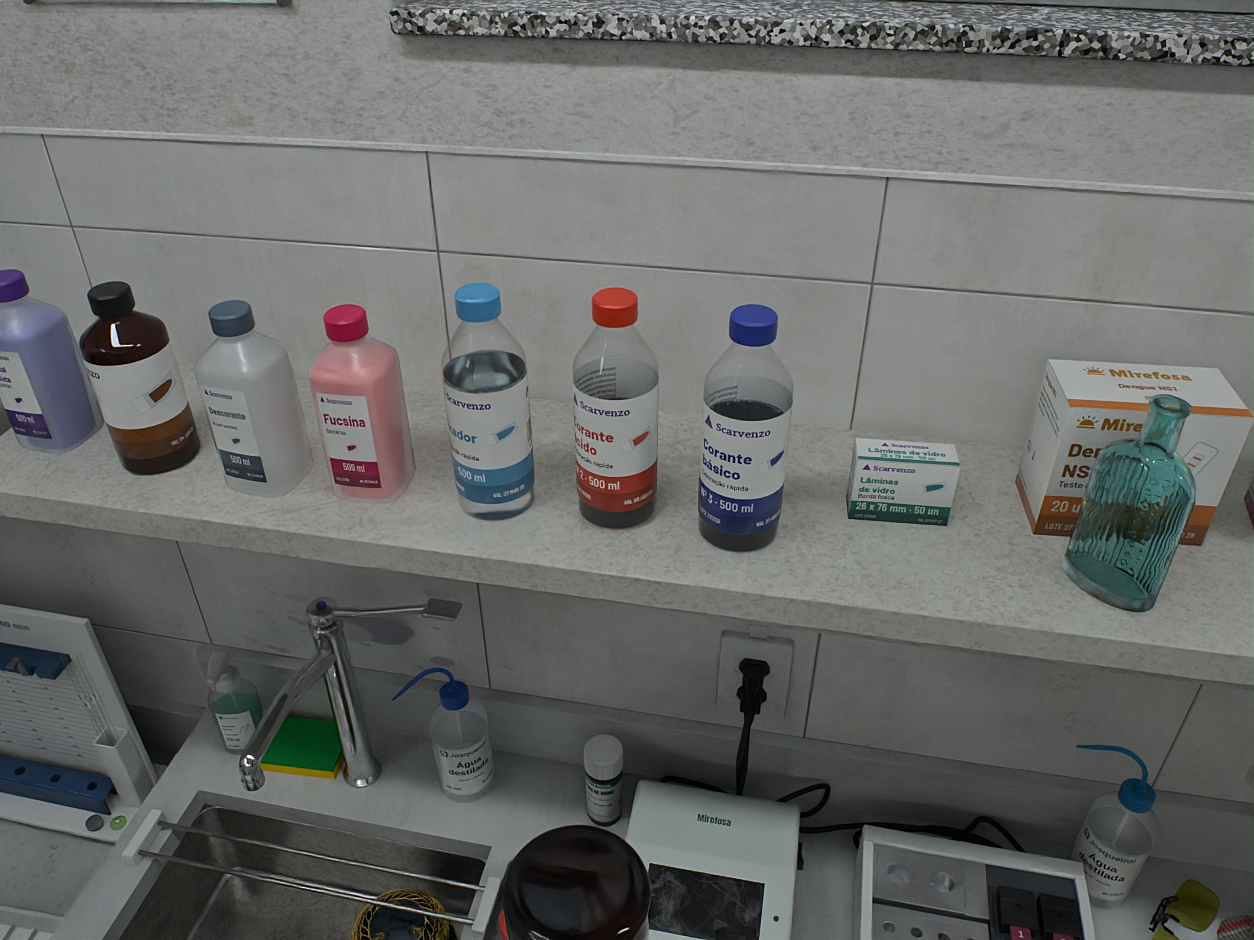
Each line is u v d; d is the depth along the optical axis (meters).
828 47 0.751
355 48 0.844
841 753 1.187
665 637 1.161
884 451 0.811
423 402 1.004
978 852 1.093
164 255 1.006
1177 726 1.074
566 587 0.804
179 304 1.037
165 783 1.283
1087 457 0.769
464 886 1.143
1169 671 0.723
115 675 1.447
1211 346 0.831
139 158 0.948
